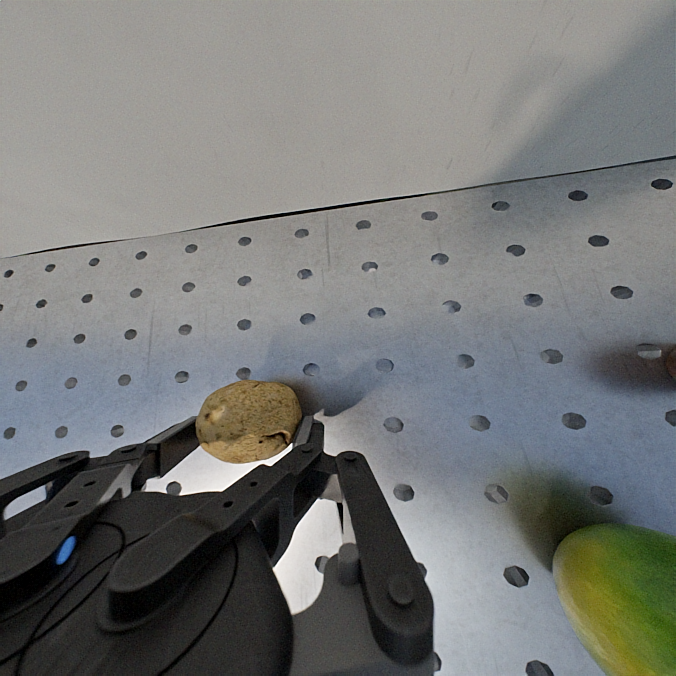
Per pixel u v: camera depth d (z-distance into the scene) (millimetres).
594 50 104
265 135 135
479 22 93
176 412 173
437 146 146
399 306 167
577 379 140
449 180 174
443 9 89
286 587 136
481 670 116
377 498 70
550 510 127
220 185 169
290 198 186
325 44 98
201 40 95
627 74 113
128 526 60
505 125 135
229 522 56
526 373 145
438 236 176
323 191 180
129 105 116
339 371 162
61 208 179
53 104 112
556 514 126
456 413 145
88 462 93
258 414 118
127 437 174
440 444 142
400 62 105
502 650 116
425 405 149
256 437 113
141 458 94
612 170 168
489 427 141
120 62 100
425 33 96
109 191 164
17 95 107
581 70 111
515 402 142
